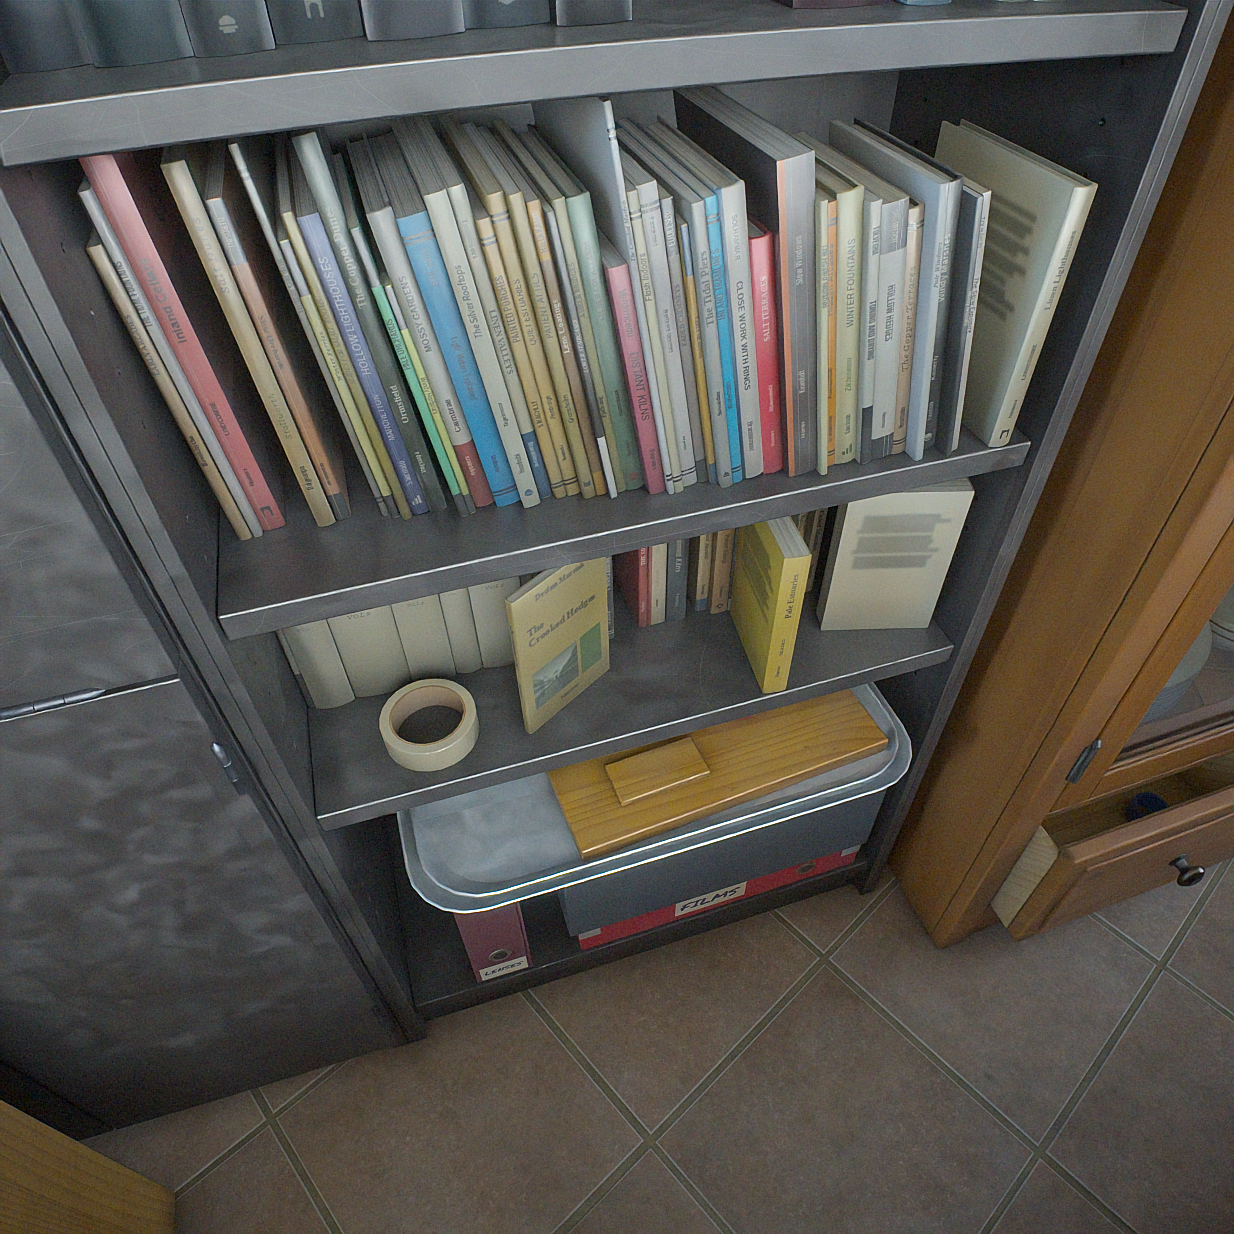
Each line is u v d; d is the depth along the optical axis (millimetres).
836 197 466
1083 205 497
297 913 696
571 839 776
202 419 490
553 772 804
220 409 494
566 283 465
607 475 565
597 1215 876
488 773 694
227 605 511
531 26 385
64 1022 702
